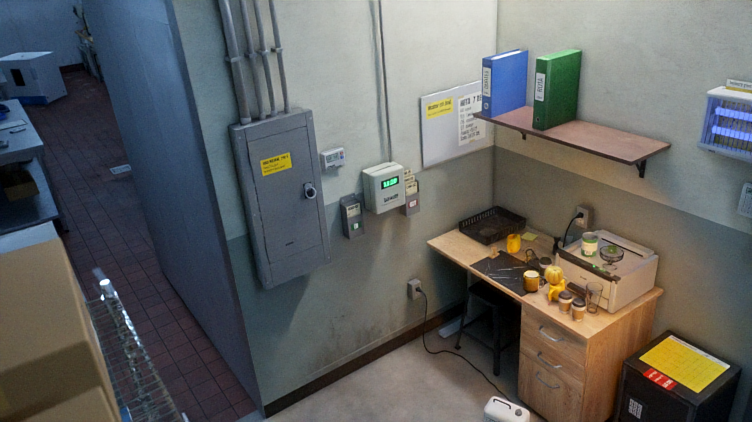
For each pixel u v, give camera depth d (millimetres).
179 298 4526
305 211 2877
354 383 3569
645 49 2652
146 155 3821
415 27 3022
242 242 2870
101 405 717
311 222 2921
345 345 3535
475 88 3398
